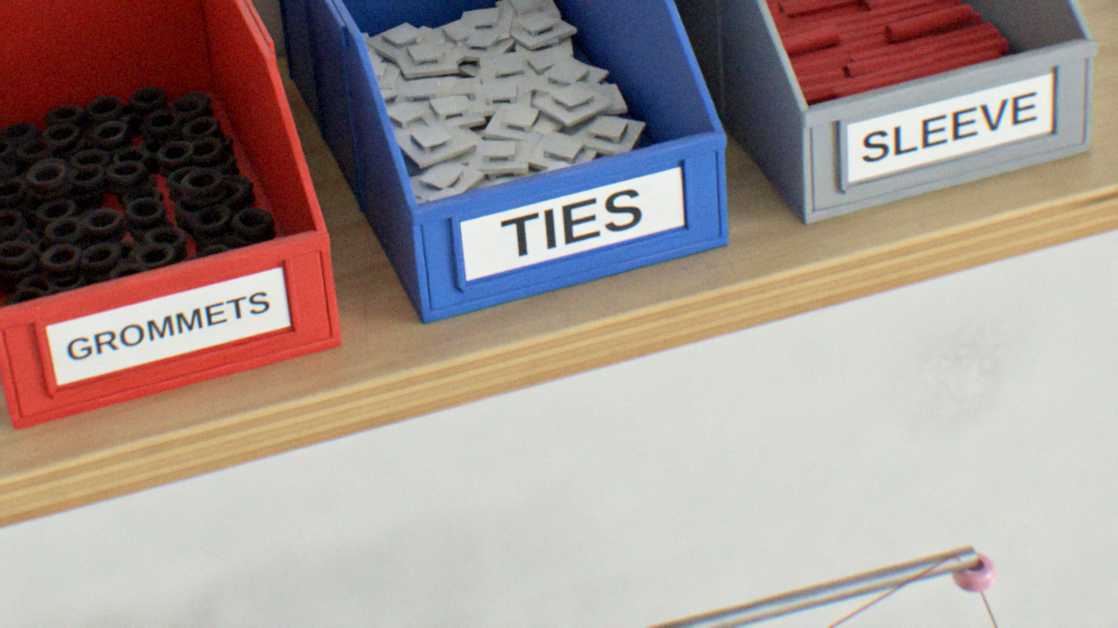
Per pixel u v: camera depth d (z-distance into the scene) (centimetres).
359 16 91.4
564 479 106.5
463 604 107.8
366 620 106.6
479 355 77.1
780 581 112.5
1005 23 86.7
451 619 107.9
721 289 78.7
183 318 75.8
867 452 110.8
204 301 75.7
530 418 104.5
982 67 80.4
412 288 78.7
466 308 78.7
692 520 109.5
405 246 78.3
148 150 87.3
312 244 75.8
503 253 78.1
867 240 80.2
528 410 104.3
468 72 89.5
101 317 74.9
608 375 104.8
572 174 77.4
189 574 102.9
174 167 85.2
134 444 74.8
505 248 78.1
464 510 105.6
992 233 80.9
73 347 75.1
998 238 81.1
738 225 81.6
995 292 109.0
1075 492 115.5
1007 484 114.1
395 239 79.7
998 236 81.0
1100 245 109.6
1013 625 118.0
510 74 88.3
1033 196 81.4
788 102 80.1
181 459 75.5
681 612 111.6
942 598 115.9
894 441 111.0
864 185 81.0
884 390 109.5
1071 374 112.3
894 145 80.8
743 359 106.5
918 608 115.8
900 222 80.9
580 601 109.6
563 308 78.6
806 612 113.8
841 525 112.2
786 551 111.9
